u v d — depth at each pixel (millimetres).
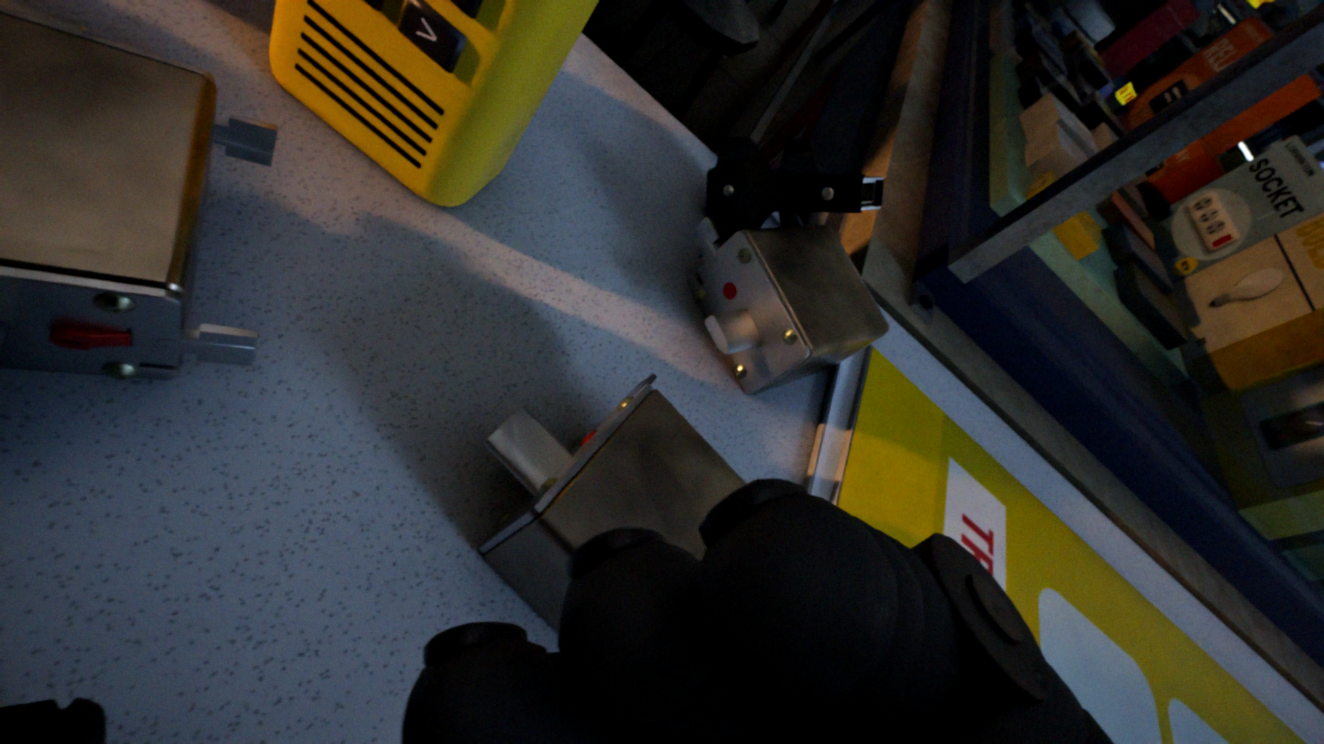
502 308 169
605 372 179
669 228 224
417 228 165
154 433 114
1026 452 300
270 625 111
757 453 198
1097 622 254
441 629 126
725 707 55
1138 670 255
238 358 117
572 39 147
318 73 151
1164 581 320
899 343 279
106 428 111
